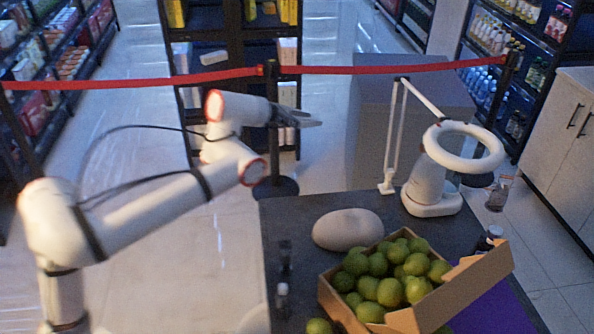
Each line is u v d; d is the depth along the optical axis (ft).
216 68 8.459
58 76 10.410
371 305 3.133
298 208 4.661
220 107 3.126
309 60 14.282
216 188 2.977
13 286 6.946
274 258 4.102
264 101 3.388
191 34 7.545
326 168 9.633
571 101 7.549
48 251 2.504
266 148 9.565
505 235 8.074
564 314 6.706
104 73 13.302
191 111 8.858
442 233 4.397
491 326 3.535
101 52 14.227
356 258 3.478
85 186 8.997
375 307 3.118
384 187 4.870
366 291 3.308
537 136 8.557
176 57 7.996
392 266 3.808
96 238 2.521
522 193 9.055
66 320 3.172
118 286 7.010
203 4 8.804
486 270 2.780
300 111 3.870
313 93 12.440
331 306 3.499
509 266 2.888
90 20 13.389
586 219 7.418
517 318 3.597
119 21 17.097
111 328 6.400
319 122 3.793
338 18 17.706
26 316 6.513
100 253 2.537
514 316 3.612
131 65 13.787
